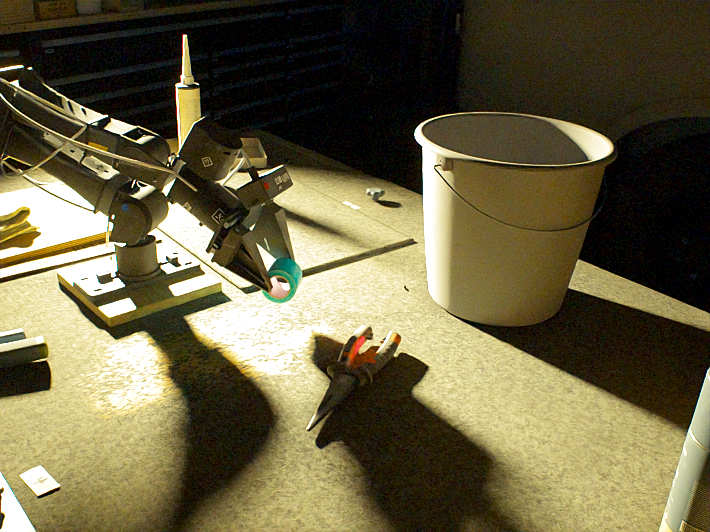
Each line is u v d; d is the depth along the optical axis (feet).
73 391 3.104
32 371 3.222
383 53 23.068
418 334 3.629
